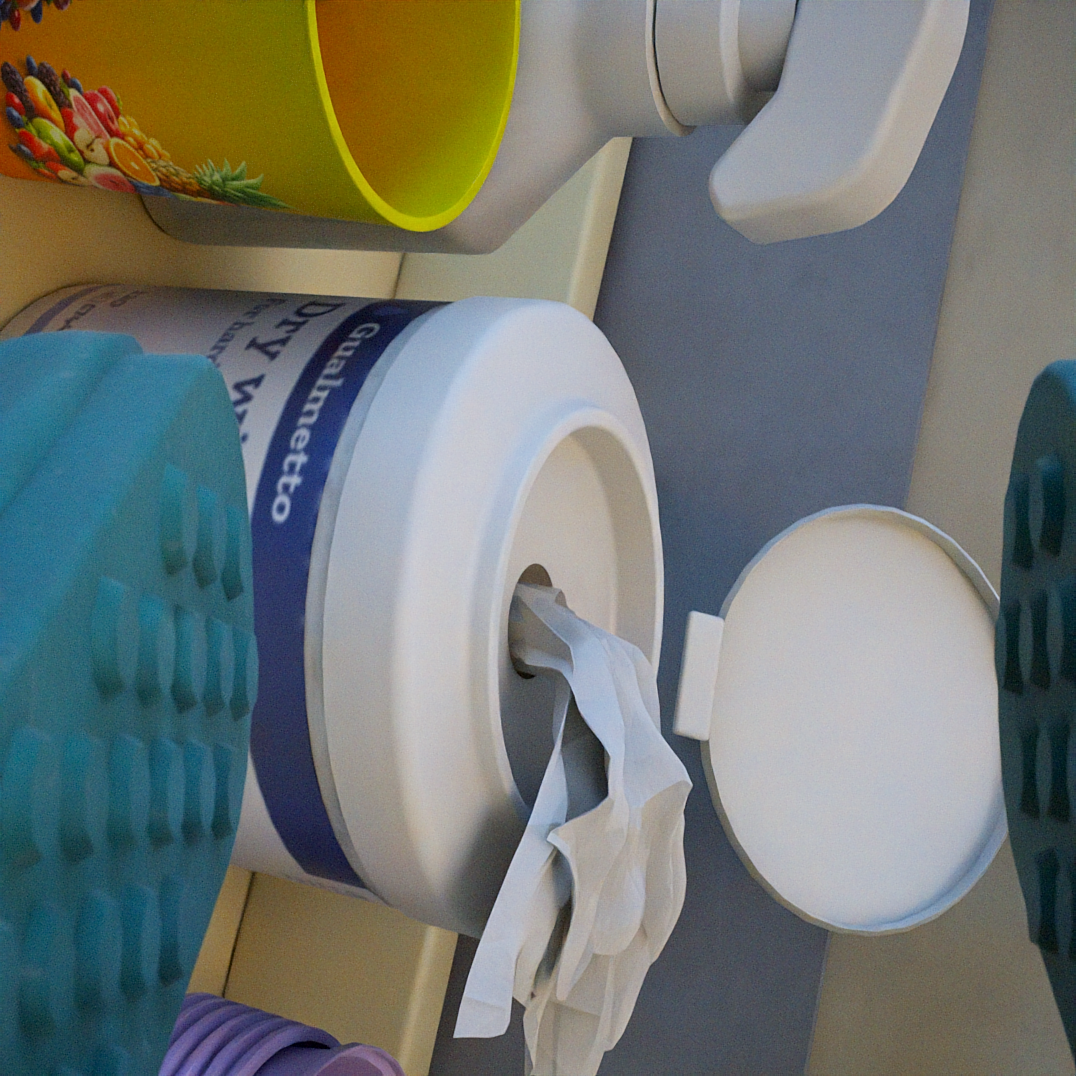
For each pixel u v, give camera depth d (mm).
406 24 443
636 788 397
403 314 413
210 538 68
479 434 384
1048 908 65
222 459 73
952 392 526
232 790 72
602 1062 514
